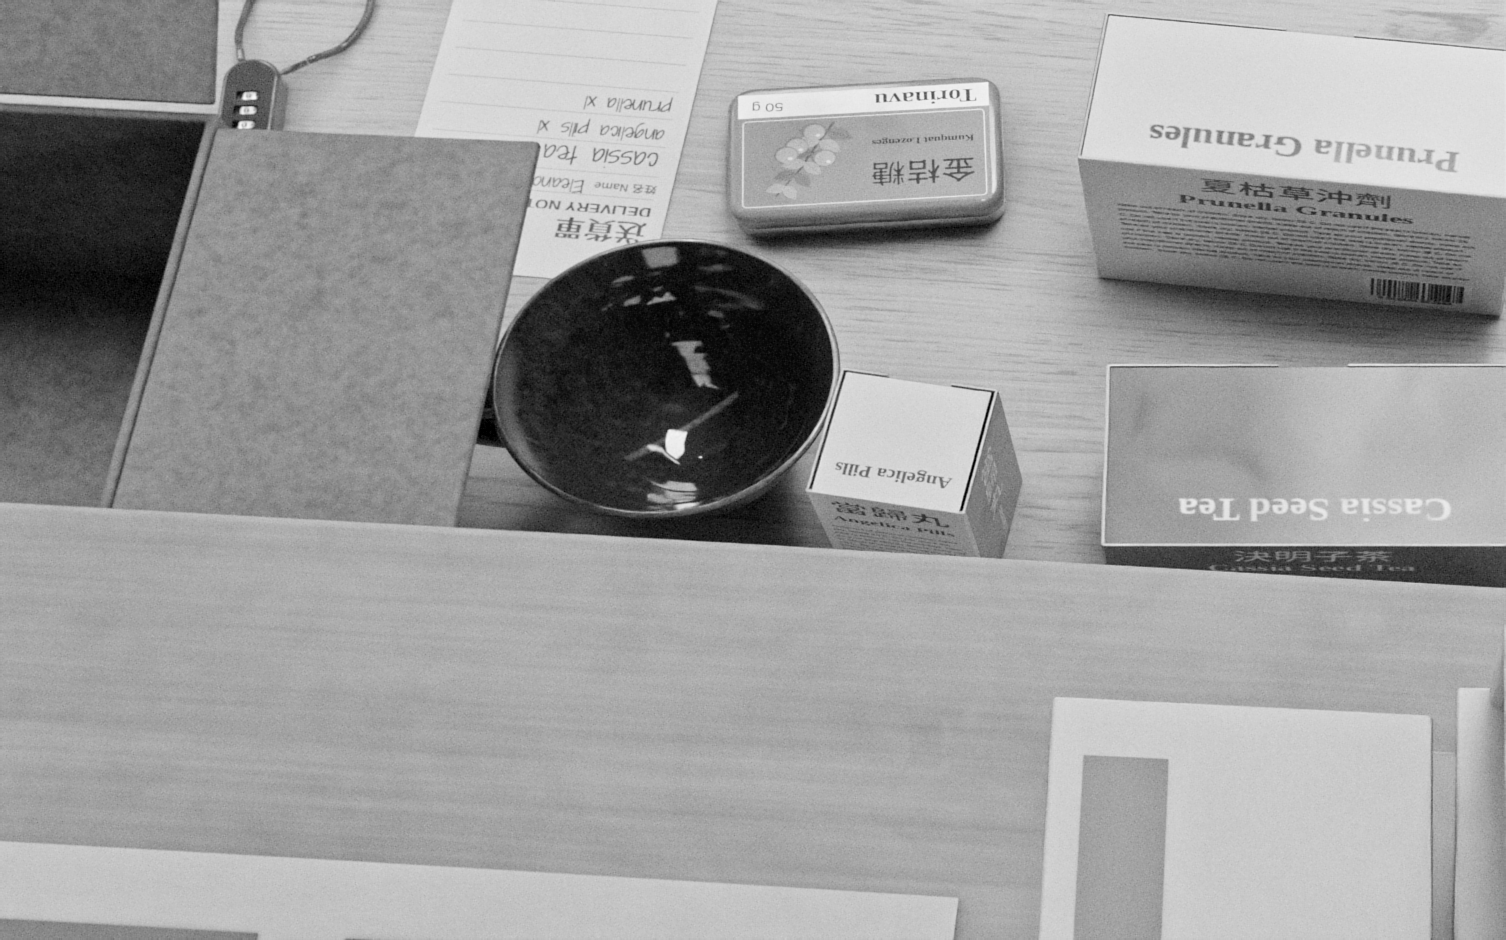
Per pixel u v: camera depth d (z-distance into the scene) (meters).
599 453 1.060
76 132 1.006
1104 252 1.092
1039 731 0.454
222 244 0.970
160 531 0.471
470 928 0.441
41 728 0.457
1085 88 1.152
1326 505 0.994
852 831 0.448
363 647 0.462
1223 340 1.103
